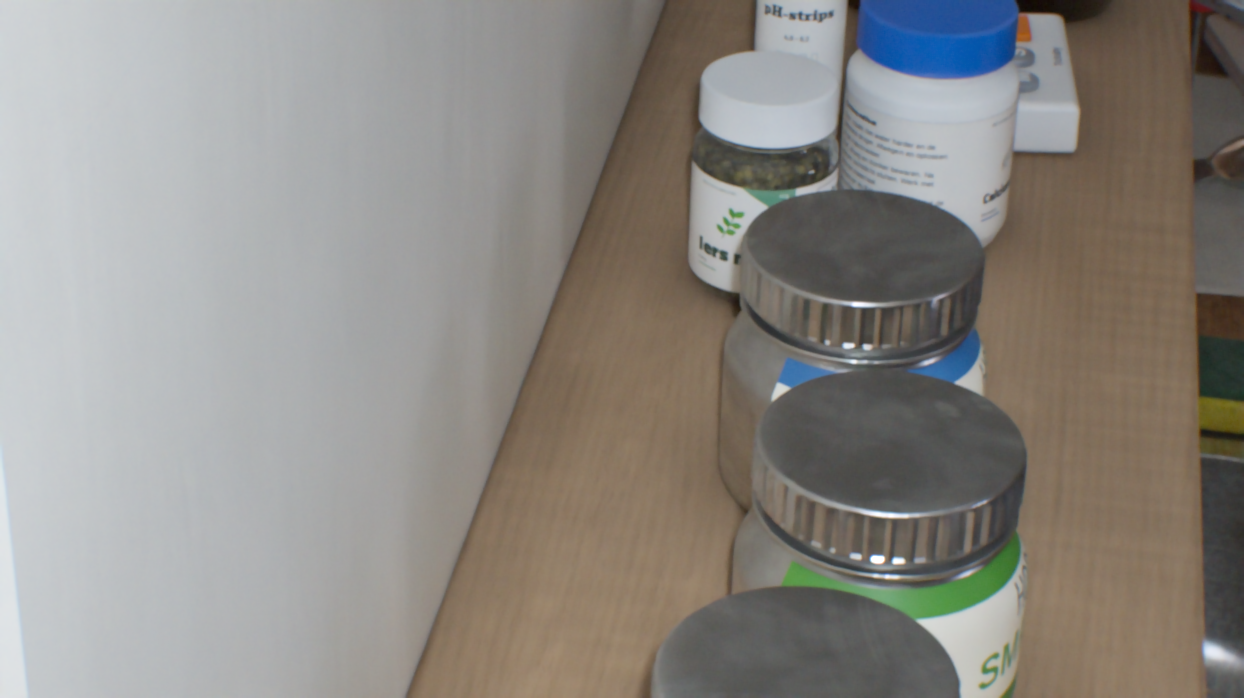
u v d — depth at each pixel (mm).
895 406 680
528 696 702
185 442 483
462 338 730
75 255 414
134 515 458
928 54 861
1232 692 1752
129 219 439
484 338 763
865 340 729
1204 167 2042
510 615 731
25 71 385
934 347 738
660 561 754
